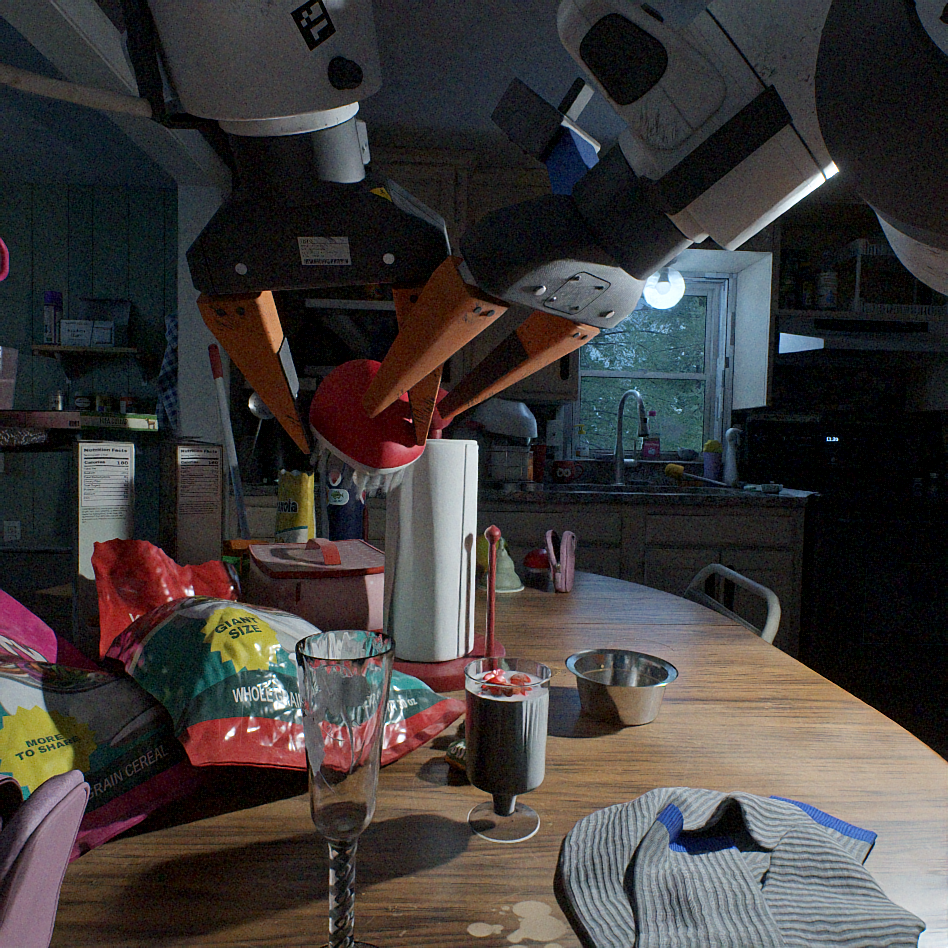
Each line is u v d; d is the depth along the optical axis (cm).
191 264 32.3
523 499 225.5
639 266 30.5
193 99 26.0
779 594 231.3
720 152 24.8
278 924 39.2
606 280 32.6
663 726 68.8
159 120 27.3
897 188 16.1
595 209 29.5
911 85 14.5
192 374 210.2
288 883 42.9
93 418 92.7
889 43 14.7
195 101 26.0
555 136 31.9
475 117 211.0
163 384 225.9
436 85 192.8
